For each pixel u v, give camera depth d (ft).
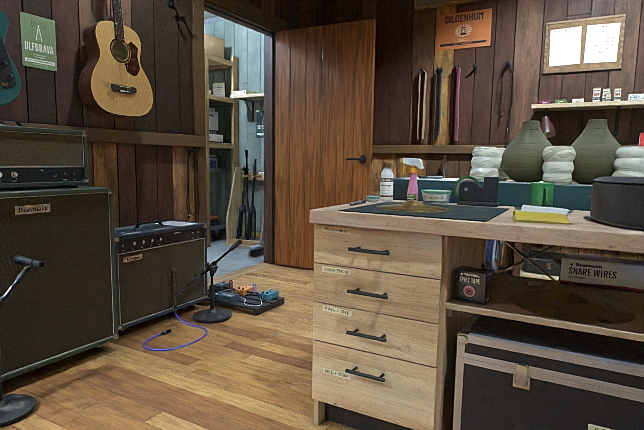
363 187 12.409
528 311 4.465
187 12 10.358
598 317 4.249
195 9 10.479
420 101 14.155
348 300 5.113
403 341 4.842
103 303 7.356
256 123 17.161
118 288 7.897
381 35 14.552
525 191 5.929
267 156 13.880
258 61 16.884
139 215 9.633
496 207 5.755
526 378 4.280
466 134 13.584
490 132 13.262
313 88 12.801
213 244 17.215
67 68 8.115
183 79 10.397
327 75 12.573
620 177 4.424
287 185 13.480
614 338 4.526
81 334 7.067
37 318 6.475
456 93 13.367
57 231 6.633
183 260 9.168
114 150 9.024
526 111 12.757
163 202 10.152
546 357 4.211
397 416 4.956
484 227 4.244
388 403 4.994
